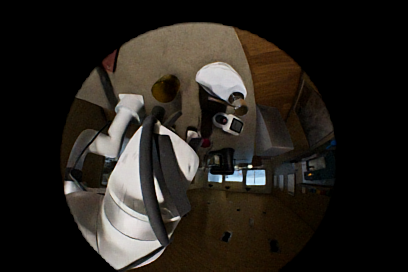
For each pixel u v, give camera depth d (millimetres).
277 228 642
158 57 73
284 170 1853
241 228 1036
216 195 3918
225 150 744
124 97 159
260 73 364
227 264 323
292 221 564
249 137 482
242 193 4116
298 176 975
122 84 112
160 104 263
